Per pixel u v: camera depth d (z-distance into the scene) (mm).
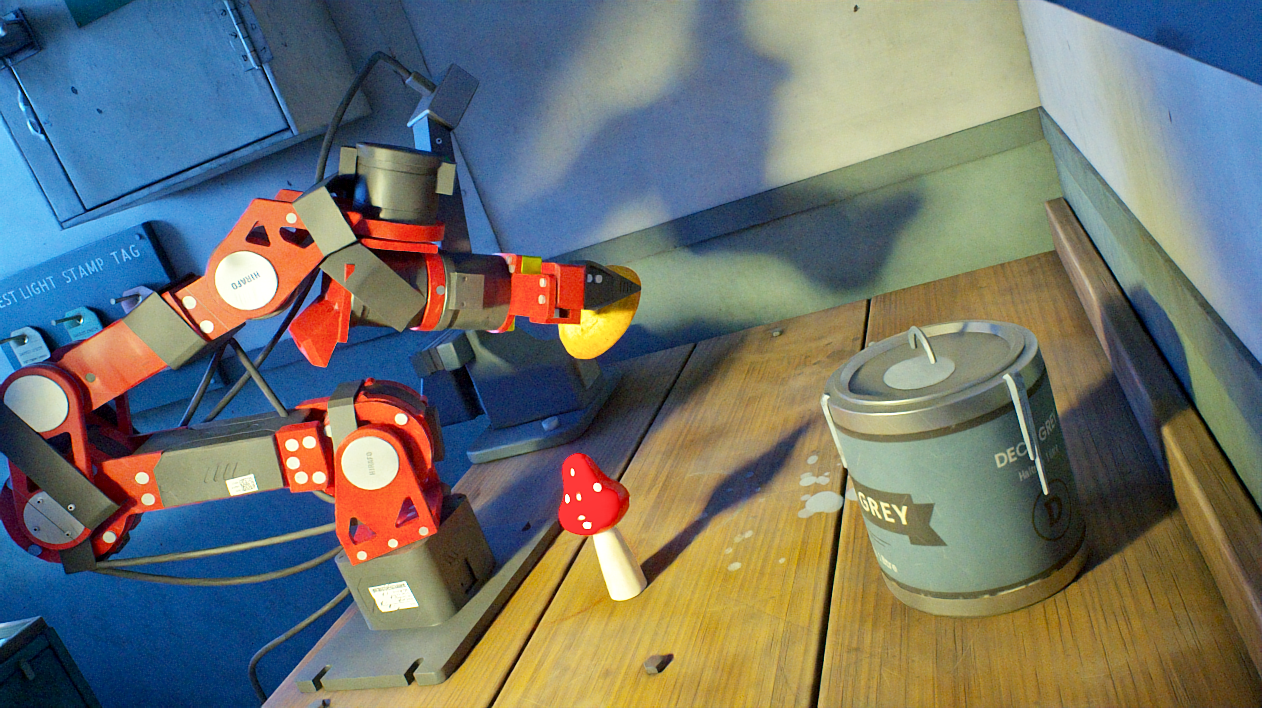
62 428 598
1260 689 379
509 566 696
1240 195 308
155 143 1037
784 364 917
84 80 1031
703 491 722
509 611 653
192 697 1594
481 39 1054
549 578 678
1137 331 597
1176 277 435
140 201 1130
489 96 1075
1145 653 417
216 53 977
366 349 1245
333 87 1059
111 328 593
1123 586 462
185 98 1006
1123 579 466
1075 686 414
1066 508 472
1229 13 182
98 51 1013
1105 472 557
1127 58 437
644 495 752
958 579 472
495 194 1117
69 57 1025
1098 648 430
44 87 1048
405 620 661
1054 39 691
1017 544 461
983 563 465
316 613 718
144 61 1003
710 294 1092
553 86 1051
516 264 659
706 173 1042
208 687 1574
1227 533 394
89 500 608
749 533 638
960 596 475
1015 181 962
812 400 811
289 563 1423
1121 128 503
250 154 1020
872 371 510
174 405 1368
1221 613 423
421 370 949
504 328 676
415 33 1071
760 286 1073
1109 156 571
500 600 662
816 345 935
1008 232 981
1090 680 414
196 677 1573
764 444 762
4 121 1079
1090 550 496
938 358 494
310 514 1376
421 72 1083
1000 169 961
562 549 713
